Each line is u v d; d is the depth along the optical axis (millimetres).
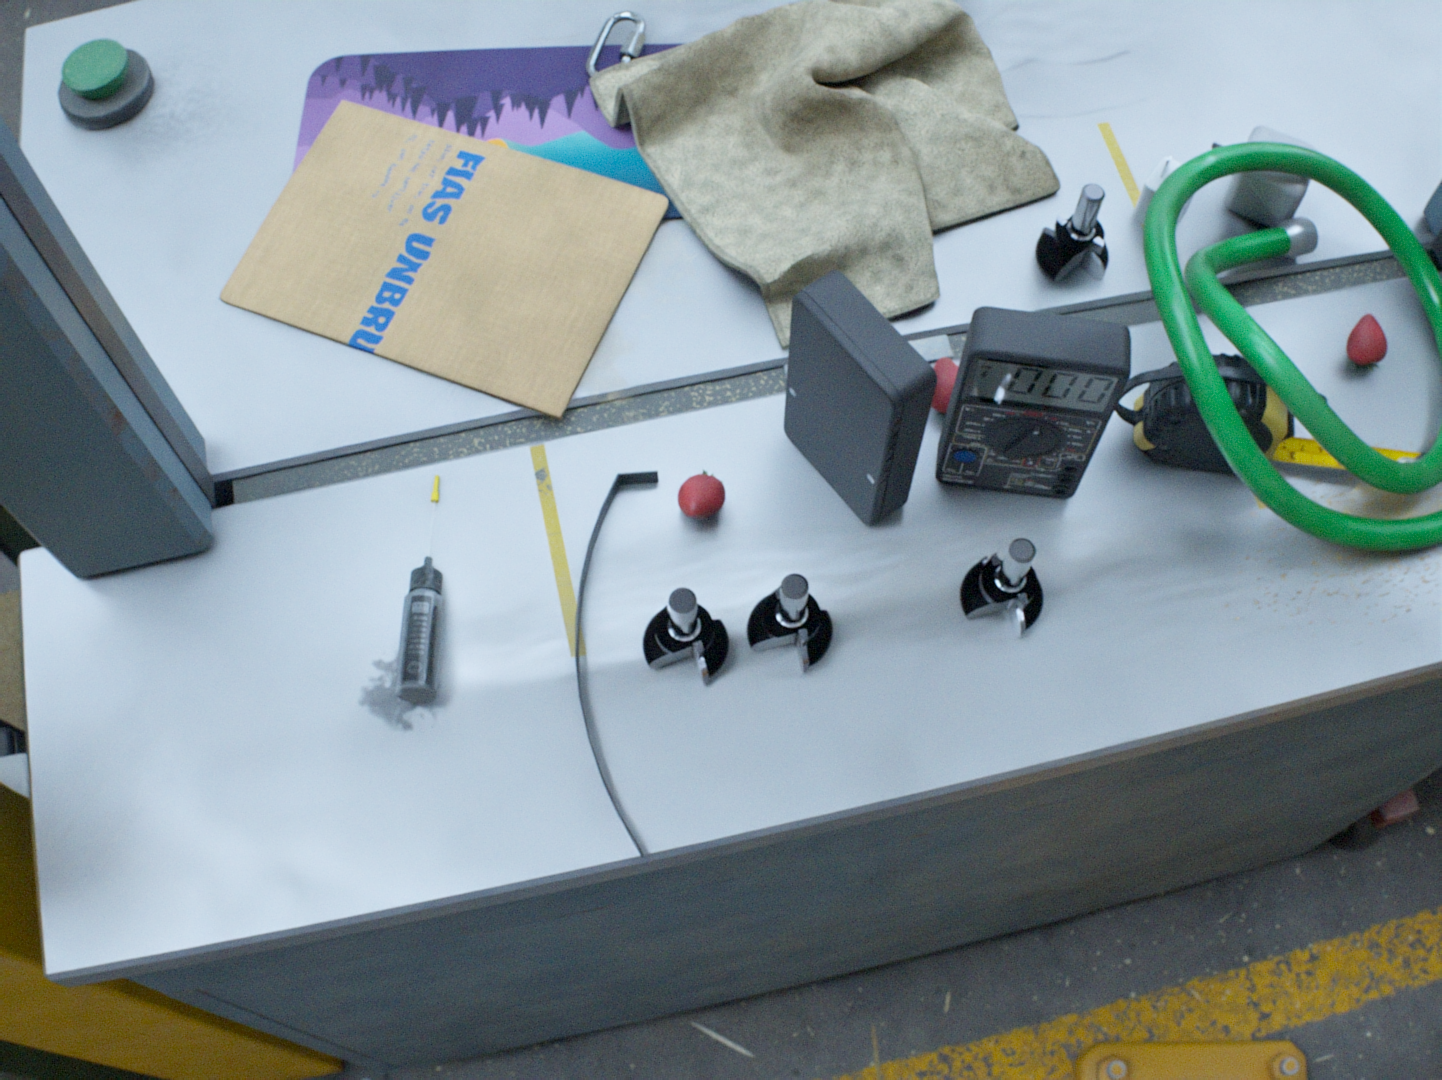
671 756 696
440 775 692
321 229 807
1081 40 875
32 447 609
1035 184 821
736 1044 1408
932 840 844
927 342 788
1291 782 978
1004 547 740
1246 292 808
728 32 812
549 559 736
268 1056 1197
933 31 817
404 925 739
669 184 817
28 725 699
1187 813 982
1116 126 848
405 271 798
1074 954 1442
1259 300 806
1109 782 815
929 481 754
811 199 801
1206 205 826
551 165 823
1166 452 744
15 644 1354
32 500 647
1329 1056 1397
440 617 708
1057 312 798
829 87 817
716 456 759
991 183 819
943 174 818
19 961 731
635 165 828
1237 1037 1407
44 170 834
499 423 771
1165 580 733
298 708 704
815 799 688
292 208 812
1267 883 1469
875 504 714
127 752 694
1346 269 816
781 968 1204
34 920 759
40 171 834
